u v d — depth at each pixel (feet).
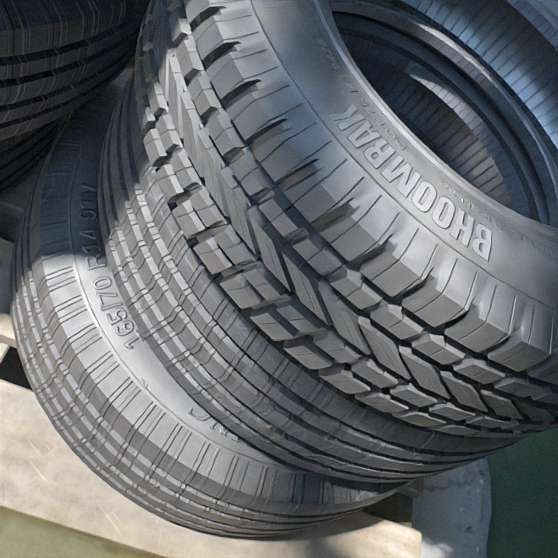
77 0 1.696
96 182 2.128
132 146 1.775
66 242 1.969
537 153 2.478
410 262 1.181
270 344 1.544
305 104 1.256
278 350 1.544
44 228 1.982
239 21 1.328
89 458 1.996
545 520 2.894
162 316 1.745
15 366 2.582
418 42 2.786
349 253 1.203
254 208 1.309
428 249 1.205
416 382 1.382
